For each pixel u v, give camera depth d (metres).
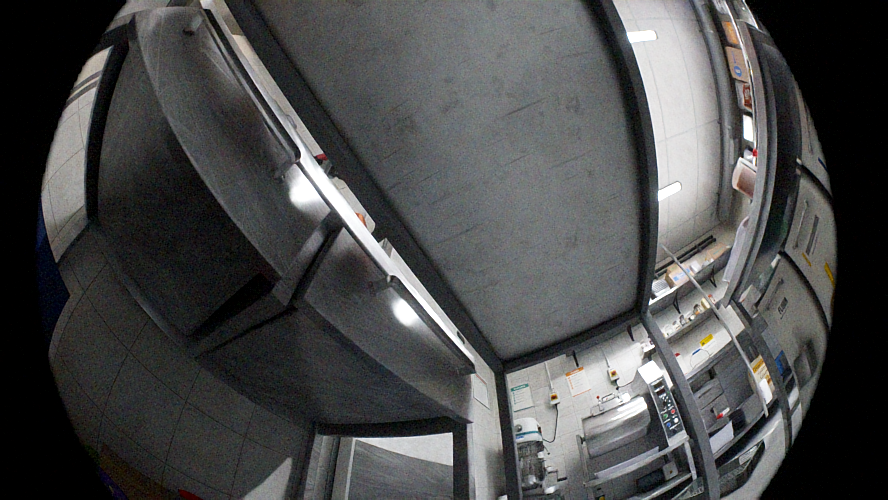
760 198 0.245
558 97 0.240
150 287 0.278
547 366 2.474
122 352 0.205
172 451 0.213
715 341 1.331
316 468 0.532
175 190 0.170
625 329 2.173
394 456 0.810
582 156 0.284
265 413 0.540
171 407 0.282
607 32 0.167
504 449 0.409
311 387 0.420
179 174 0.160
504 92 0.244
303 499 0.421
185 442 0.264
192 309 0.299
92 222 0.154
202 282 0.255
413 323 0.414
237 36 0.766
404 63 0.225
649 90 1.291
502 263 0.393
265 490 0.376
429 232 0.362
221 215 0.170
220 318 0.315
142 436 0.154
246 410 0.489
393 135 0.279
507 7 0.176
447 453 1.138
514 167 0.301
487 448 1.832
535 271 0.403
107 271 0.212
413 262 0.363
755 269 0.395
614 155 0.276
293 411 0.562
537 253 0.381
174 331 0.362
